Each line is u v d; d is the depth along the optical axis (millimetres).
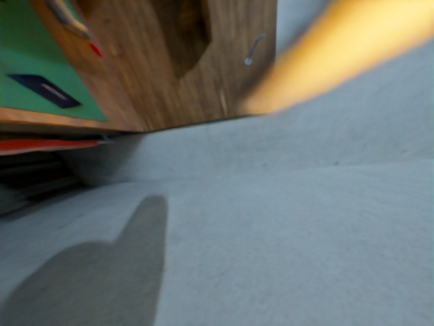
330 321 110
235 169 570
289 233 210
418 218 204
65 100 242
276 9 278
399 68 320
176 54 344
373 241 176
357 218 222
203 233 237
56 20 258
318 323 110
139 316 131
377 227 198
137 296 150
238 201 337
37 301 159
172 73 371
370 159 468
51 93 223
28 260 231
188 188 487
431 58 304
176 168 610
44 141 258
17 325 138
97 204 453
